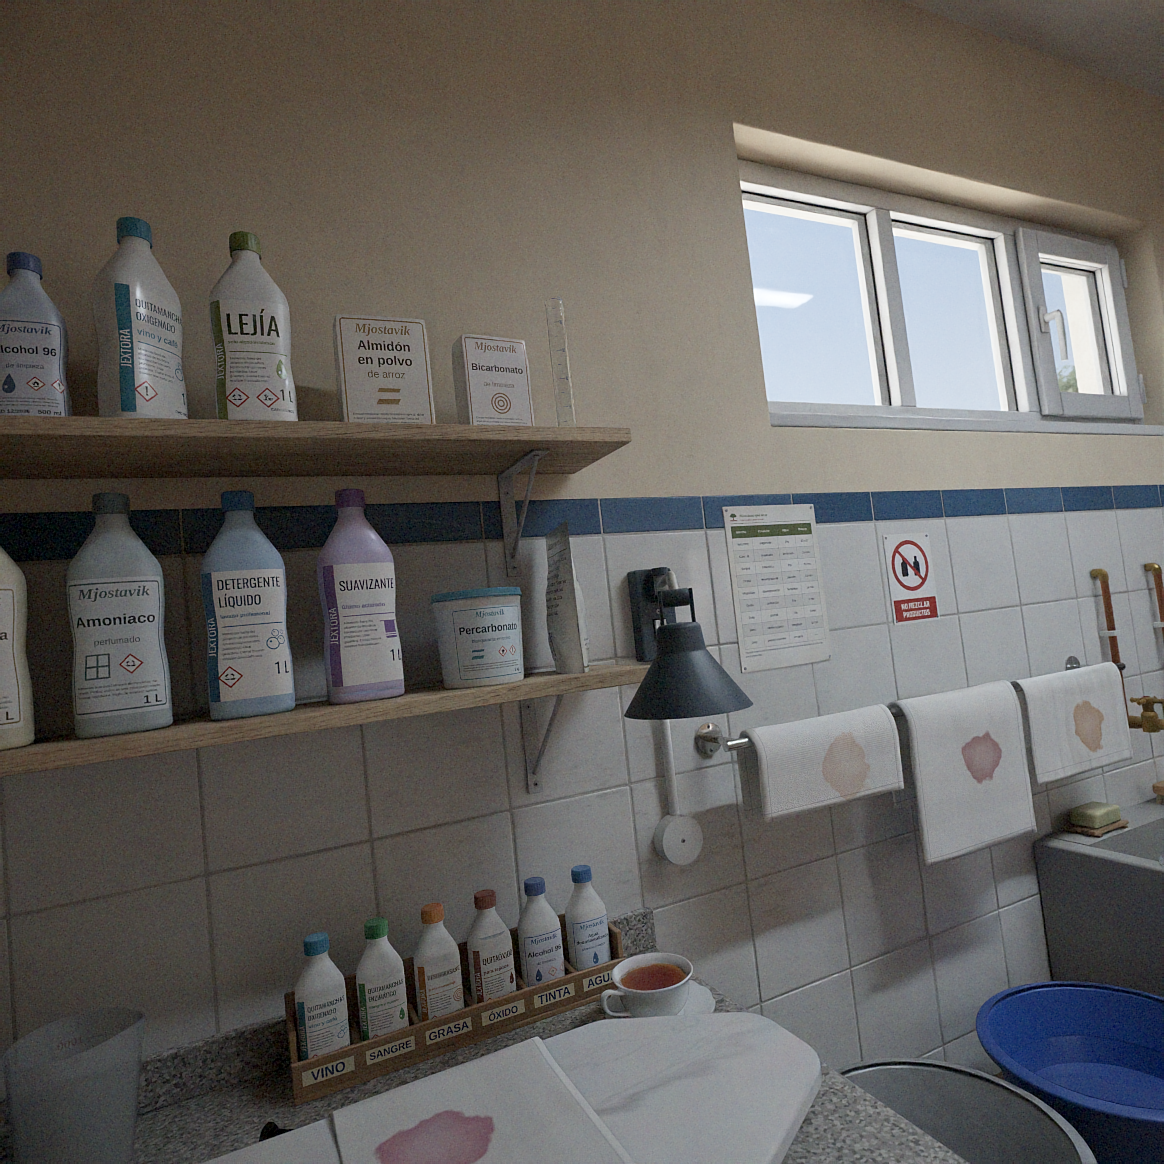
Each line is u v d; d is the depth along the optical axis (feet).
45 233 3.052
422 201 3.762
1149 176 6.752
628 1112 2.284
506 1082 2.491
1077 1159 3.220
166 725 2.694
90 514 3.018
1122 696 5.192
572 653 3.345
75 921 2.858
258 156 3.444
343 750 3.334
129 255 2.795
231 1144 2.608
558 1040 2.725
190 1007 2.987
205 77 3.381
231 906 3.085
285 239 3.457
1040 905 5.145
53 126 3.104
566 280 4.067
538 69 4.132
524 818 3.654
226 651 2.769
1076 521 5.764
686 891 3.990
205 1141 2.639
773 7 4.954
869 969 4.457
